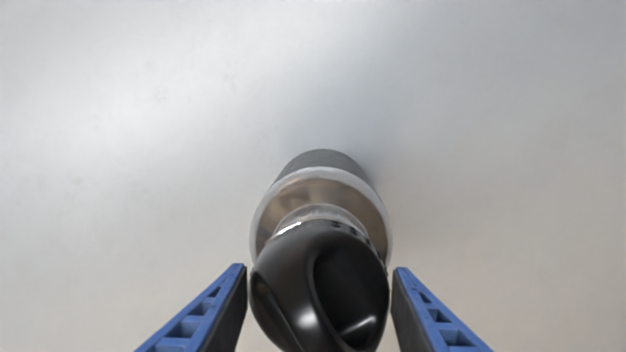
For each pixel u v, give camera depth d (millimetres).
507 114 327
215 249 352
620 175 330
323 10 322
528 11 316
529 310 349
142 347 94
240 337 362
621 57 317
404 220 342
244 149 339
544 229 339
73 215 353
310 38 325
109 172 346
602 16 314
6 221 356
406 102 329
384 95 329
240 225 348
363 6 320
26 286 364
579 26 316
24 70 337
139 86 335
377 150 335
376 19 321
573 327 349
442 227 342
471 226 341
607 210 334
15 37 334
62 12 330
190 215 349
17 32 333
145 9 327
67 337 369
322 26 323
